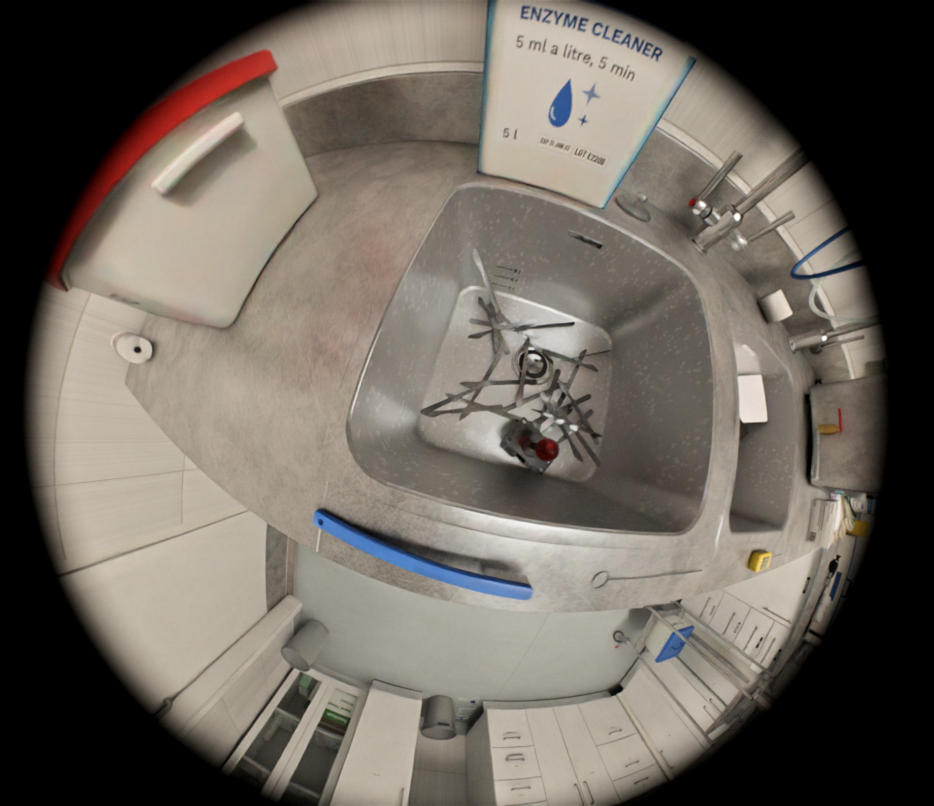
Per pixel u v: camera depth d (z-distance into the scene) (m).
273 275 0.148
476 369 0.341
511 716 0.605
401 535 0.121
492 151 0.132
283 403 0.132
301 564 0.918
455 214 0.192
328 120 0.133
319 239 0.152
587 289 0.274
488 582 0.100
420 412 0.330
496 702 0.740
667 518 0.145
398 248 0.148
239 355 0.137
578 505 0.177
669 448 0.182
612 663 0.779
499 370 0.341
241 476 0.124
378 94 0.107
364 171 0.171
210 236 0.080
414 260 0.149
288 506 0.122
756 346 0.162
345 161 0.178
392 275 0.142
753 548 0.105
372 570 0.117
